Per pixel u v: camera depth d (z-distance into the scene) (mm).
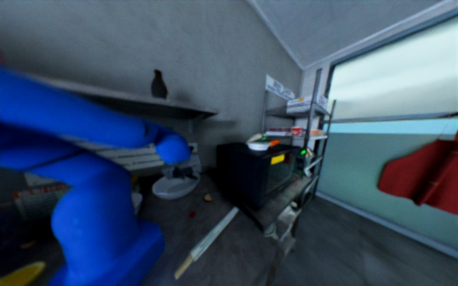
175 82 503
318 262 655
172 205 361
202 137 643
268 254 222
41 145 161
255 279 185
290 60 1164
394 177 868
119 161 423
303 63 1296
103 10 340
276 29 877
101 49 351
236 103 770
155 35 430
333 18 784
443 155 681
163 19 437
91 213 138
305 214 1040
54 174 176
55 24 295
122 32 373
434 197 743
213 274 189
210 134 675
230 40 651
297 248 732
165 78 475
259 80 889
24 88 98
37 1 274
